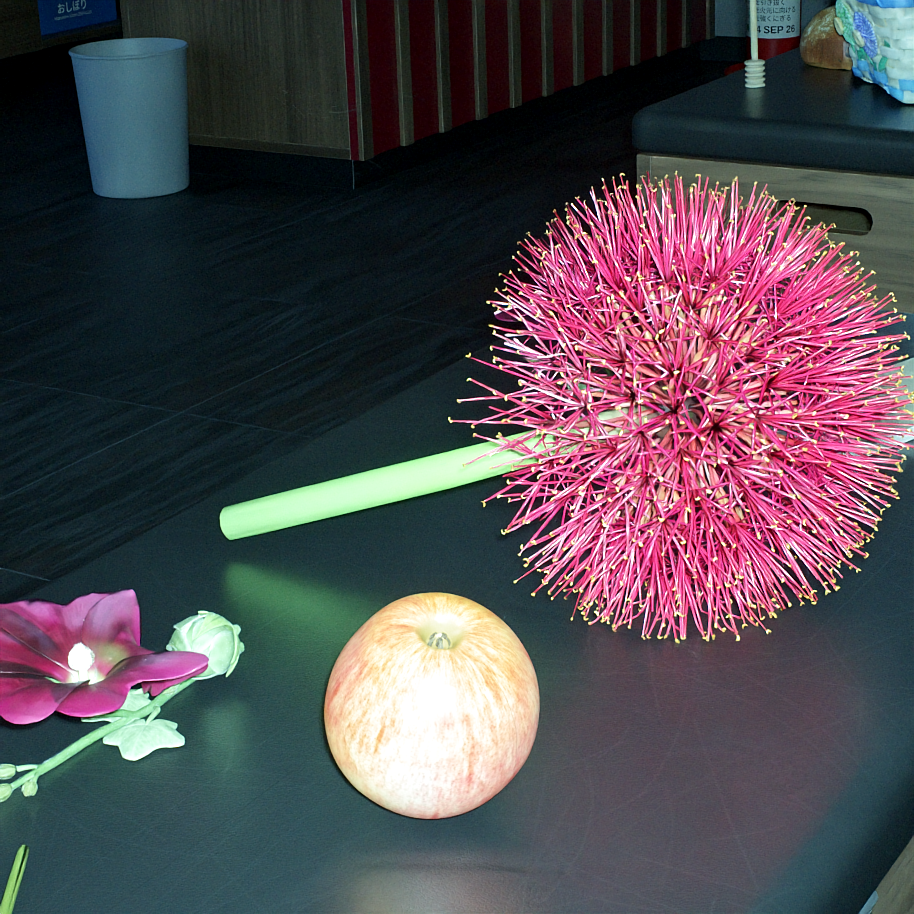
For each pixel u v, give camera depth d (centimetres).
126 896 60.5
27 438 227.5
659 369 76.9
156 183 344.4
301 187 348.5
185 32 351.0
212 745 69.4
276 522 84.5
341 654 63.6
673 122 180.3
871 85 188.2
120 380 247.0
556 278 76.0
